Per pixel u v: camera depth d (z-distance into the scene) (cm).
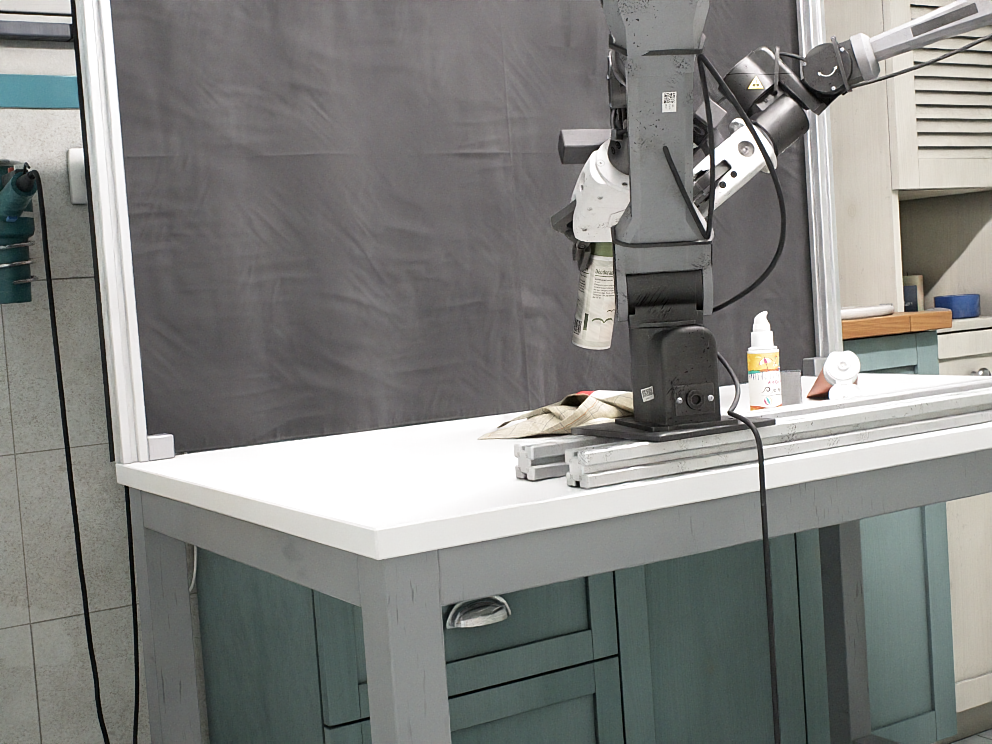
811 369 203.9
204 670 211.7
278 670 185.6
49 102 198.2
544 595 191.8
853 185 256.7
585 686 194.9
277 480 126.0
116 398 148.1
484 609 182.9
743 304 201.6
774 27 203.1
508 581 102.8
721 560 209.5
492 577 102.1
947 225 280.9
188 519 133.9
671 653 204.4
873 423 124.3
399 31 170.6
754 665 213.5
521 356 179.3
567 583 193.9
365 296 167.7
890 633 230.1
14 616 196.7
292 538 111.5
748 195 201.9
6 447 195.8
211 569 204.8
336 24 165.3
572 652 193.6
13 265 184.7
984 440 129.9
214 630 206.1
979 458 131.0
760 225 203.0
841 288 261.7
